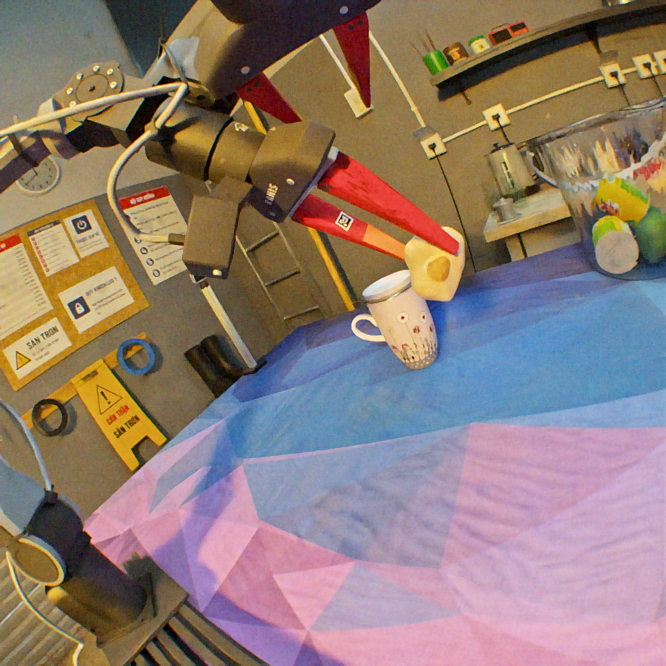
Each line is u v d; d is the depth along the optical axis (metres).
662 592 0.092
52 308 1.426
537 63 0.944
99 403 1.504
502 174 1.120
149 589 0.260
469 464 0.301
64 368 1.436
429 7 1.008
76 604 0.194
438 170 1.419
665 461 0.168
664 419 0.198
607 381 0.282
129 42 1.911
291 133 0.192
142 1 1.979
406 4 1.041
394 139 1.440
